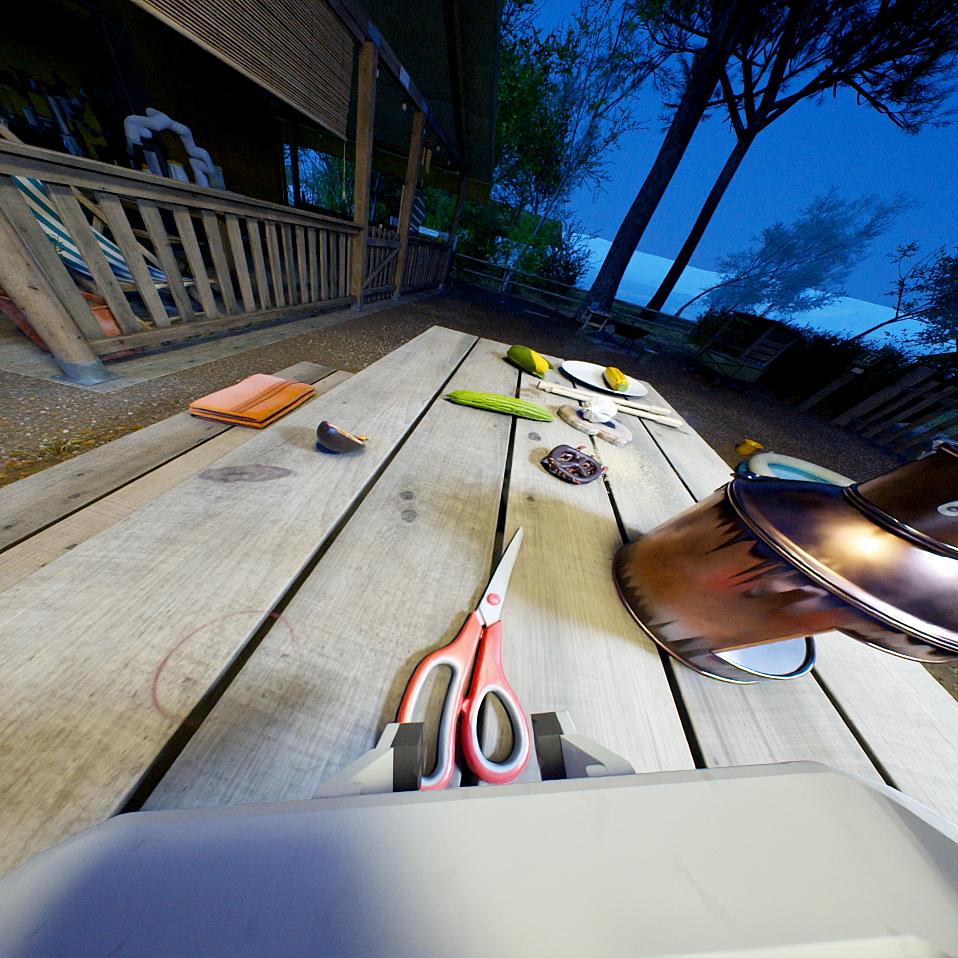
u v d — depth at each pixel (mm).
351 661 189
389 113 4280
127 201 1885
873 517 173
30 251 1051
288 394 820
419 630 214
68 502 485
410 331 3132
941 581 153
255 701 165
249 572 218
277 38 1521
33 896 61
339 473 321
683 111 5123
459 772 161
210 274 3087
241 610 198
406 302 4293
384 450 372
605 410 533
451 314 4364
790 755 205
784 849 61
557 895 56
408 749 108
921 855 58
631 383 898
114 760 138
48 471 520
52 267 1112
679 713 218
